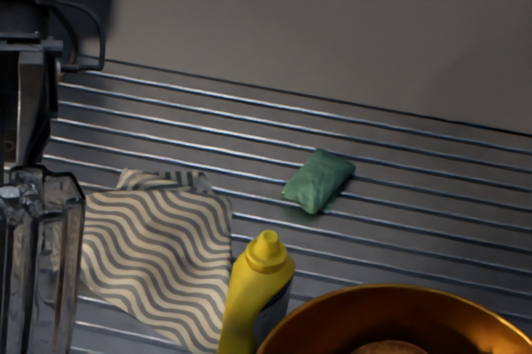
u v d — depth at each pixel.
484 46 1.367
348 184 1.383
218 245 1.301
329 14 1.391
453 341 1.110
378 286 1.089
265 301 1.078
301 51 1.443
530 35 1.340
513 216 1.351
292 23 1.415
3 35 0.851
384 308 1.111
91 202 1.320
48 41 0.857
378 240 1.322
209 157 1.411
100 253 1.268
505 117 1.437
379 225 1.349
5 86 0.885
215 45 1.471
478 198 1.371
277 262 1.063
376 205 1.360
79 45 1.531
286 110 1.481
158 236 1.289
